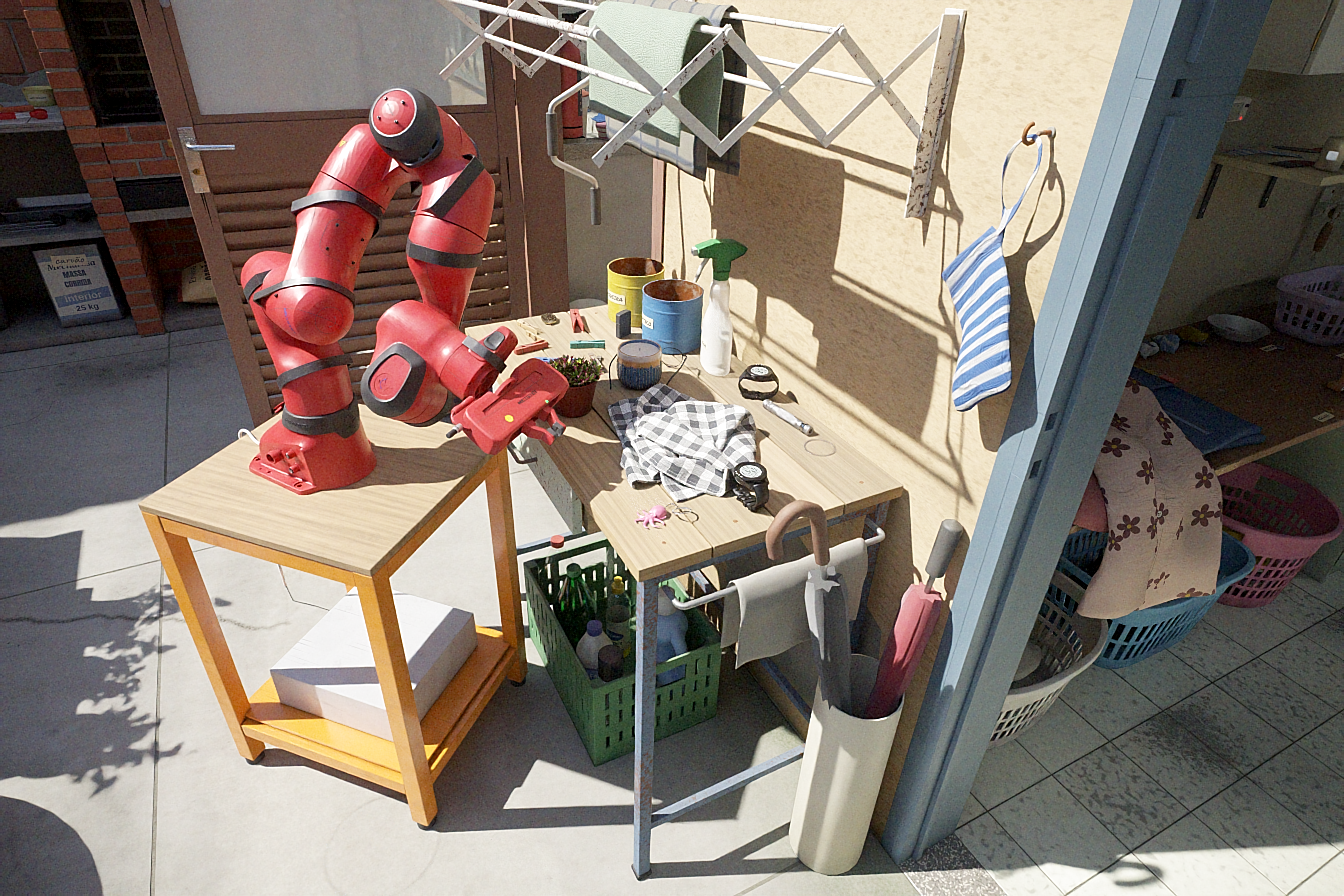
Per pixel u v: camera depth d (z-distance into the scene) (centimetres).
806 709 168.1
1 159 338.6
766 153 143.0
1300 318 191.7
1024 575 120.5
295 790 165.9
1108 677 199.2
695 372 160.1
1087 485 125.2
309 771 169.8
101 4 322.2
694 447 129.3
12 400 298.7
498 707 185.5
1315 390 170.8
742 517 119.4
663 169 178.1
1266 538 205.0
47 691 185.4
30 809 160.4
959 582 122.2
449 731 162.4
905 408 125.3
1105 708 190.9
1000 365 99.4
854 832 147.1
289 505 134.9
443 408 129.3
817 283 138.0
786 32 130.8
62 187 352.8
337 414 134.5
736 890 151.2
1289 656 207.3
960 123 103.4
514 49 248.6
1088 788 172.1
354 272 126.2
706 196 165.2
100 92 320.6
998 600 120.5
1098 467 125.5
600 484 125.6
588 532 135.7
